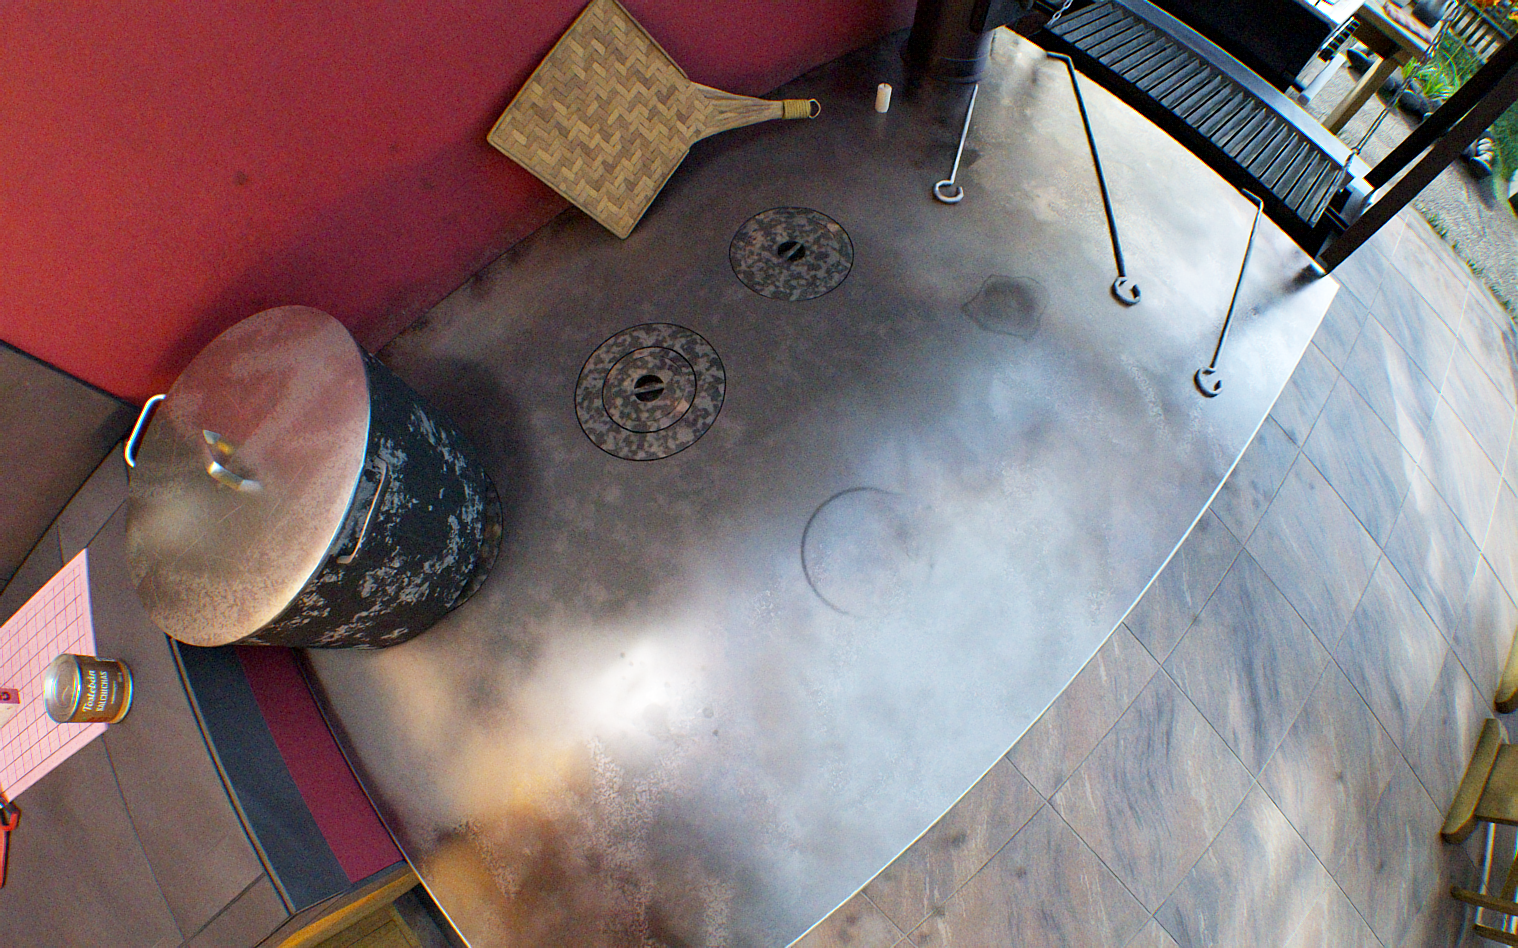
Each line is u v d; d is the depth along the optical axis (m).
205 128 0.347
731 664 0.570
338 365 0.420
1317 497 1.309
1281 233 0.741
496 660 0.574
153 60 0.274
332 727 0.549
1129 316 0.686
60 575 0.407
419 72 0.464
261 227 0.458
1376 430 1.368
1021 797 1.127
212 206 0.401
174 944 0.302
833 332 0.683
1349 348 1.462
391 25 0.406
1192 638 1.214
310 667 0.570
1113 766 1.134
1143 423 0.638
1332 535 1.273
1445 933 0.871
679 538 0.611
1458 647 1.138
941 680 0.558
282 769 0.420
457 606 0.593
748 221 0.741
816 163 0.773
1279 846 1.033
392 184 0.541
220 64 0.319
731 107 0.713
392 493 0.441
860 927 1.053
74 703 0.312
